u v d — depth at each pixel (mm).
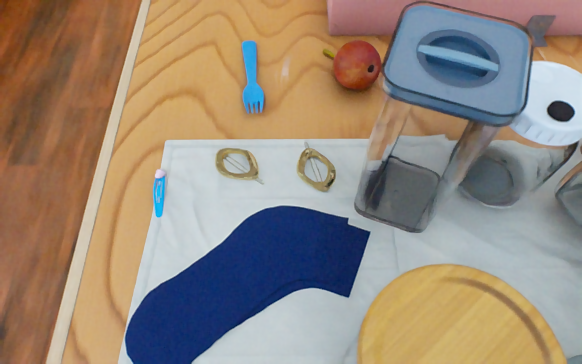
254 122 589
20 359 1363
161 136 579
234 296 462
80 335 448
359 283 472
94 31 2155
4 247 1562
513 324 289
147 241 501
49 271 1513
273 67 642
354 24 654
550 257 483
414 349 282
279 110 599
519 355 279
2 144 1802
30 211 1637
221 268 478
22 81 1987
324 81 626
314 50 659
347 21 649
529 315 288
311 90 617
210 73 637
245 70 639
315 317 454
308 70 637
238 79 630
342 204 522
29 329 1411
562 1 613
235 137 577
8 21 2208
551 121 380
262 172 547
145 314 454
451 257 485
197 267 479
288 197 528
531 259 482
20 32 2163
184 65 647
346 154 559
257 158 558
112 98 1922
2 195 1675
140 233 507
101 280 479
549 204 517
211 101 609
